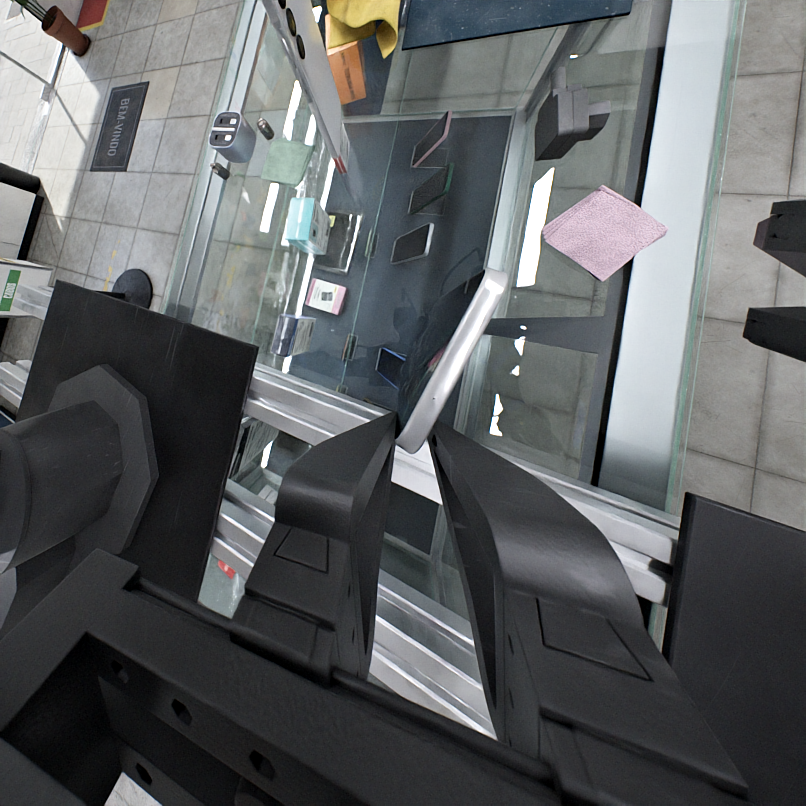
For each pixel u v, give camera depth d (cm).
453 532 7.8
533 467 19.2
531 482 6.0
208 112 174.3
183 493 25.1
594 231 20.1
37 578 24.9
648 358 19.1
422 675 17.9
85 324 33.6
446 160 68.6
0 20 326.4
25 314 119.6
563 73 20.8
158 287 168.7
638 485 18.5
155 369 28.4
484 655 5.7
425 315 65.4
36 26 286.6
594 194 20.7
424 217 68.6
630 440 18.9
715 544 13.5
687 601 13.6
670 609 14.0
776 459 74.3
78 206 212.5
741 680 12.7
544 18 23.6
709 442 79.0
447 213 66.8
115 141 205.9
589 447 20.7
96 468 25.0
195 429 25.6
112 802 28.4
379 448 8.3
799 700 12.0
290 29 16.5
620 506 16.9
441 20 27.0
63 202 221.1
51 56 264.6
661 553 14.5
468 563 6.9
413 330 65.9
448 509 8.2
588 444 20.8
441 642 18.2
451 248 65.3
